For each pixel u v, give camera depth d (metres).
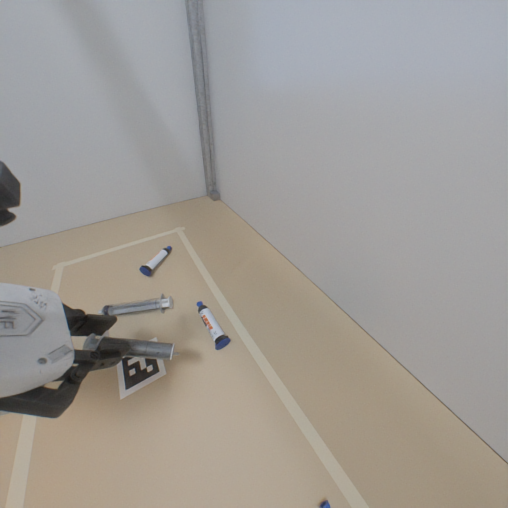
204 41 0.462
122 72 0.436
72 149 0.475
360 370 0.316
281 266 0.517
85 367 0.142
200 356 0.323
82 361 0.142
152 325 0.361
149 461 0.214
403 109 0.196
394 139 0.216
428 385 0.288
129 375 0.288
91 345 0.189
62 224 0.572
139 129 0.540
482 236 0.178
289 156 0.382
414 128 0.195
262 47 0.323
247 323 0.381
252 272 0.493
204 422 0.250
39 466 0.198
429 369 0.279
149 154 0.602
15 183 0.084
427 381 0.288
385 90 0.202
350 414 0.265
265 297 0.434
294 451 0.230
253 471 0.214
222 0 0.355
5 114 0.366
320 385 0.296
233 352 0.333
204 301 0.415
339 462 0.222
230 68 0.424
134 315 0.374
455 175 0.180
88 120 0.458
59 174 0.491
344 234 0.340
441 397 0.274
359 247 0.322
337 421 0.258
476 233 0.182
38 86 0.370
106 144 0.515
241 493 0.198
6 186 0.071
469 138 0.161
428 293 0.246
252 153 0.489
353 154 0.268
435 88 0.167
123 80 0.447
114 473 0.202
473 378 0.226
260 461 0.221
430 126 0.182
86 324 0.183
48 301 0.145
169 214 0.700
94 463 0.206
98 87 0.429
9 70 0.334
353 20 0.198
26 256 0.481
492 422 0.220
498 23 0.122
